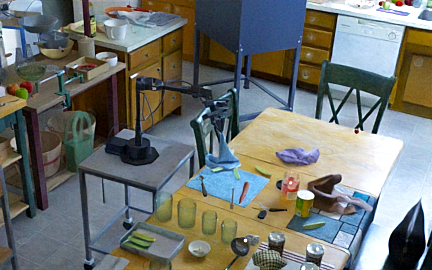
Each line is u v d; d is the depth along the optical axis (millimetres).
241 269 2255
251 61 5795
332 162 3021
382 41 5059
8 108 3206
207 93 2852
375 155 3106
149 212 3490
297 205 2570
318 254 2201
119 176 2847
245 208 2620
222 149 2891
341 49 5273
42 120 4922
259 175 2876
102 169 2898
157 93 4598
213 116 2844
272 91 5678
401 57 5065
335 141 3229
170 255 2307
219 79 5893
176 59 4728
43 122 4890
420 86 5166
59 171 3979
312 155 2988
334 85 5460
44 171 3865
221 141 2883
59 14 6554
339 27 5191
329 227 2518
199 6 4969
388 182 4273
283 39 4666
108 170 2892
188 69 6101
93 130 4204
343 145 3191
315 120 3454
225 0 4535
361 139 3263
